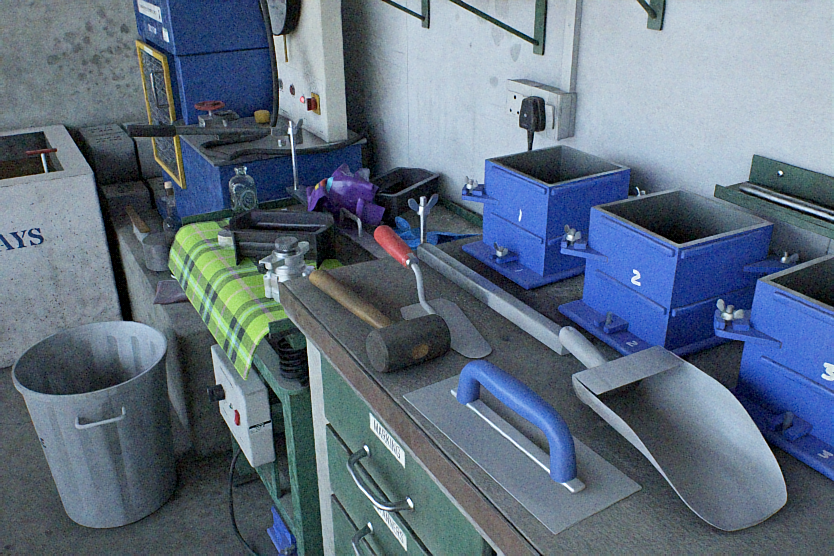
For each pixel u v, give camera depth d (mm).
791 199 1038
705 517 751
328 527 1444
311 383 1334
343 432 1191
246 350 1387
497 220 1296
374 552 1210
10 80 2965
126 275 2704
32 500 2035
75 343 2017
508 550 764
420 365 1019
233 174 1950
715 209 1094
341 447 1216
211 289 1573
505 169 1251
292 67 2146
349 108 2359
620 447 861
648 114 1308
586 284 1134
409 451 941
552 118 1455
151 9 2291
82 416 1765
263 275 1568
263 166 1981
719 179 1210
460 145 1851
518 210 1246
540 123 1473
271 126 2053
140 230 2501
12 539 1911
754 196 1084
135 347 2051
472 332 1090
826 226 985
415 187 1819
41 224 2507
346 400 1145
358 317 1139
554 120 1458
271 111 2380
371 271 1283
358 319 1134
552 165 1366
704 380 869
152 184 2950
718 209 1089
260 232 1565
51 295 2608
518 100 1540
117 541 1900
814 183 1064
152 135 1853
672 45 1231
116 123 3211
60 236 2551
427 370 1007
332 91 1998
